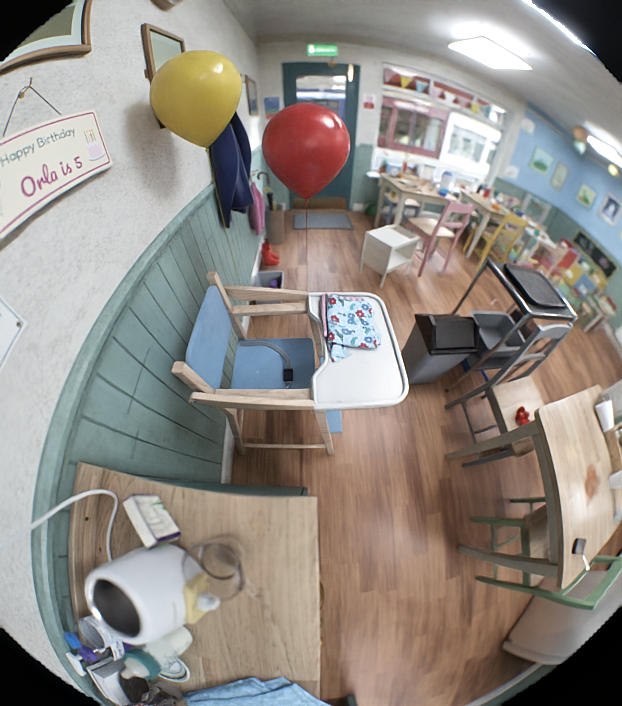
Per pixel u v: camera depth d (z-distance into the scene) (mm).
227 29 461
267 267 2107
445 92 1309
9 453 124
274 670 108
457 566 674
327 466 1097
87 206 273
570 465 346
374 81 1398
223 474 974
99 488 277
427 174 1902
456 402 1130
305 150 405
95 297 340
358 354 632
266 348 866
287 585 217
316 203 2886
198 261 836
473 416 1192
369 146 2126
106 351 376
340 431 883
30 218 156
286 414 1277
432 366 1119
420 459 1079
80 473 245
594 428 384
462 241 2571
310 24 794
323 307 716
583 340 1503
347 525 905
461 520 834
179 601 137
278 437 1197
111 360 390
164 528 233
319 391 570
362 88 1496
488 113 1341
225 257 1168
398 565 745
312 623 174
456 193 2329
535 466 909
